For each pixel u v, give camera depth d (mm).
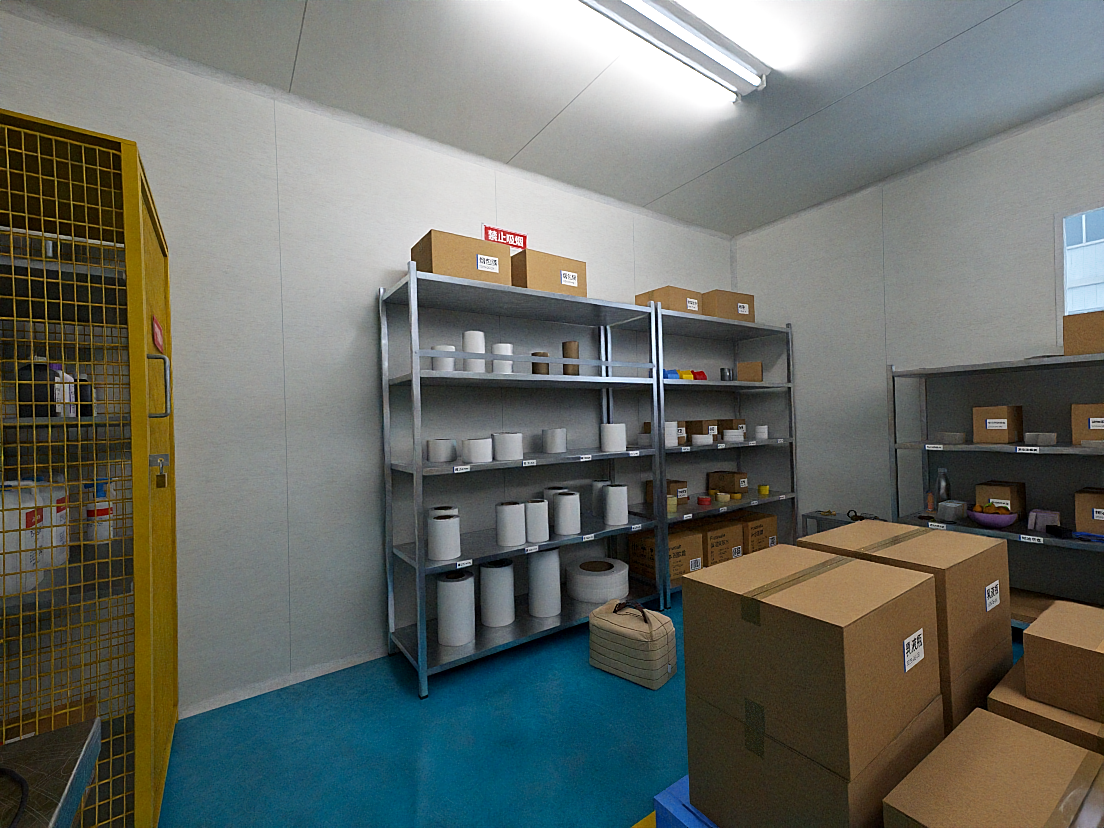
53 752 508
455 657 2160
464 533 2695
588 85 2259
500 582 2469
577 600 2786
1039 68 2290
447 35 1953
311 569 2300
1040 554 2714
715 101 2407
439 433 2674
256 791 1581
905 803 904
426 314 2646
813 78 2274
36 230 1783
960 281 2967
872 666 1025
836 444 3567
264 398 2205
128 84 1973
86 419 1225
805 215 3722
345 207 2421
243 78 2168
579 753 1697
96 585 1219
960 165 2962
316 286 2338
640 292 3590
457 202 2766
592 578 2745
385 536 2497
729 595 1163
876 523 1819
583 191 3277
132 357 1253
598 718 1887
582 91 2298
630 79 2231
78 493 1828
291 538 2255
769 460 4002
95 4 1803
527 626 2457
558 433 2835
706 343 4018
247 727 1914
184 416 2042
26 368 1242
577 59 2099
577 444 3224
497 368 2423
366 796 1539
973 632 1384
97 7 1815
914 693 1148
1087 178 2551
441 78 2190
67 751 509
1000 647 1501
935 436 2794
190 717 1999
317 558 2316
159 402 1671
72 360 1826
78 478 1826
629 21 1853
